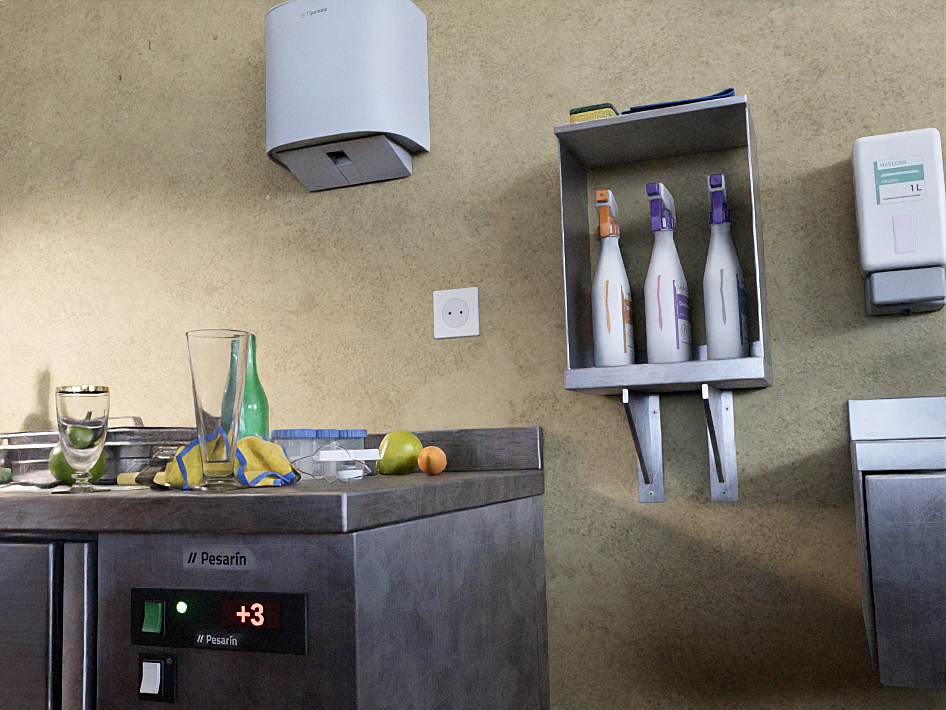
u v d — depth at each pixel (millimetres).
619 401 1423
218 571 932
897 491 932
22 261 1928
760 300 1198
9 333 1924
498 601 1227
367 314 1605
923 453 936
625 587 1395
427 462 1254
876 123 1318
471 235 1543
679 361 1262
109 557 986
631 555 1396
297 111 1512
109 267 1837
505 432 1460
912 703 1237
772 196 1363
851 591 1277
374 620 901
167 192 1797
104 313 1831
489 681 1177
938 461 931
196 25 1806
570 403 1453
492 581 1211
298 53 1521
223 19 1782
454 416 1526
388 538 941
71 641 983
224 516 905
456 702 1074
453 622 1082
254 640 901
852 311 1308
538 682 1361
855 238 1315
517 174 1521
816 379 1318
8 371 1916
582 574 1422
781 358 1339
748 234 1372
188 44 1810
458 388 1528
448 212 1563
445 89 1585
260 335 1686
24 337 1907
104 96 1881
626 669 1384
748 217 1374
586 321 1394
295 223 1678
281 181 1698
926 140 1204
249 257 1710
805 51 1364
